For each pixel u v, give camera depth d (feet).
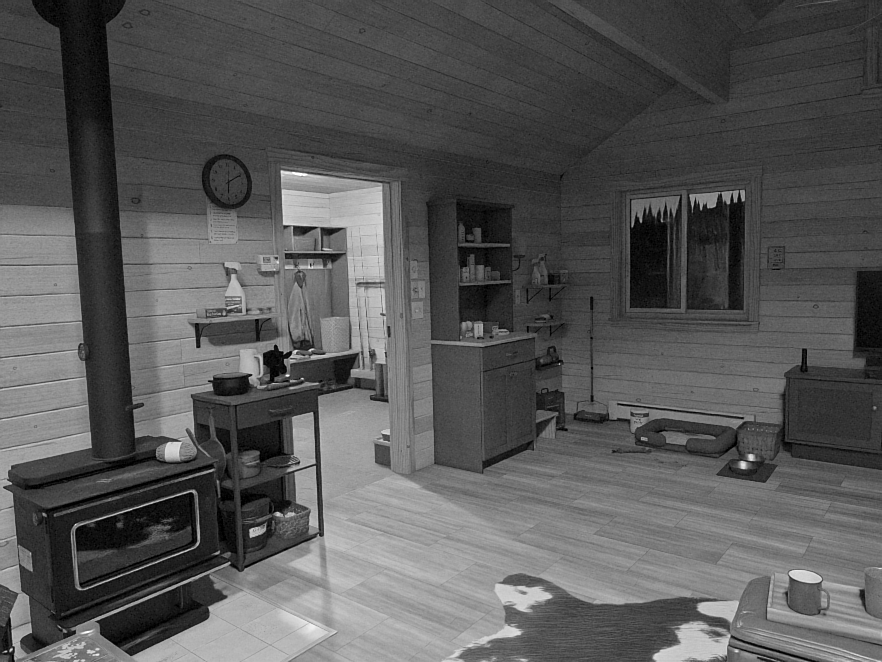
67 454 8.471
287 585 9.630
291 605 9.047
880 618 5.835
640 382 18.778
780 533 11.019
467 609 8.820
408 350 14.526
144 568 7.913
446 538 11.167
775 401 16.605
